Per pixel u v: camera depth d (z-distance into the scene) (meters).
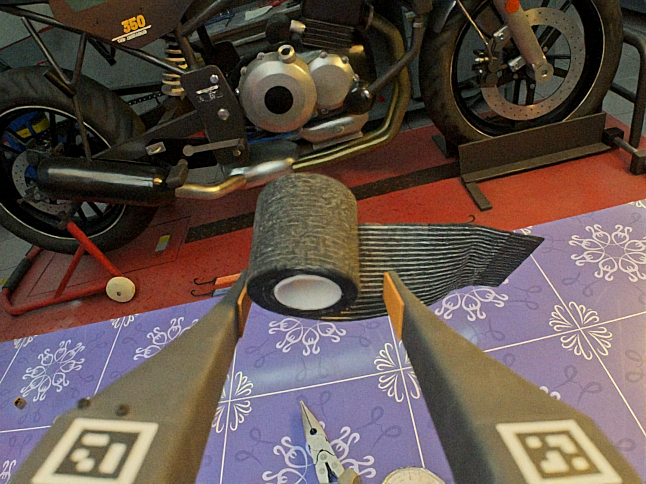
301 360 0.525
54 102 1.029
